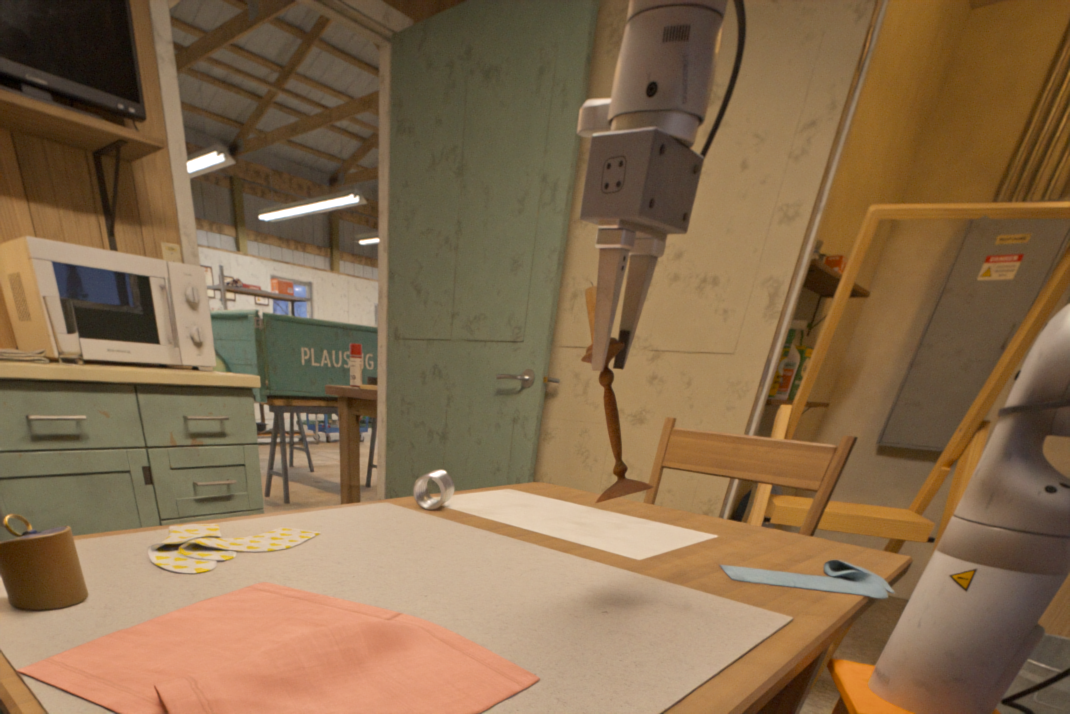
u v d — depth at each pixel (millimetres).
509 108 1937
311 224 10168
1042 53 2372
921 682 534
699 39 405
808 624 604
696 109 428
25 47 1432
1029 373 431
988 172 2570
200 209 8941
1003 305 2582
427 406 2613
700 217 1912
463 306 2313
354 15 2061
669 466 1303
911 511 1611
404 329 2557
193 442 1687
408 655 458
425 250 2348
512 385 2274
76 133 1568
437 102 2108
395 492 2946
